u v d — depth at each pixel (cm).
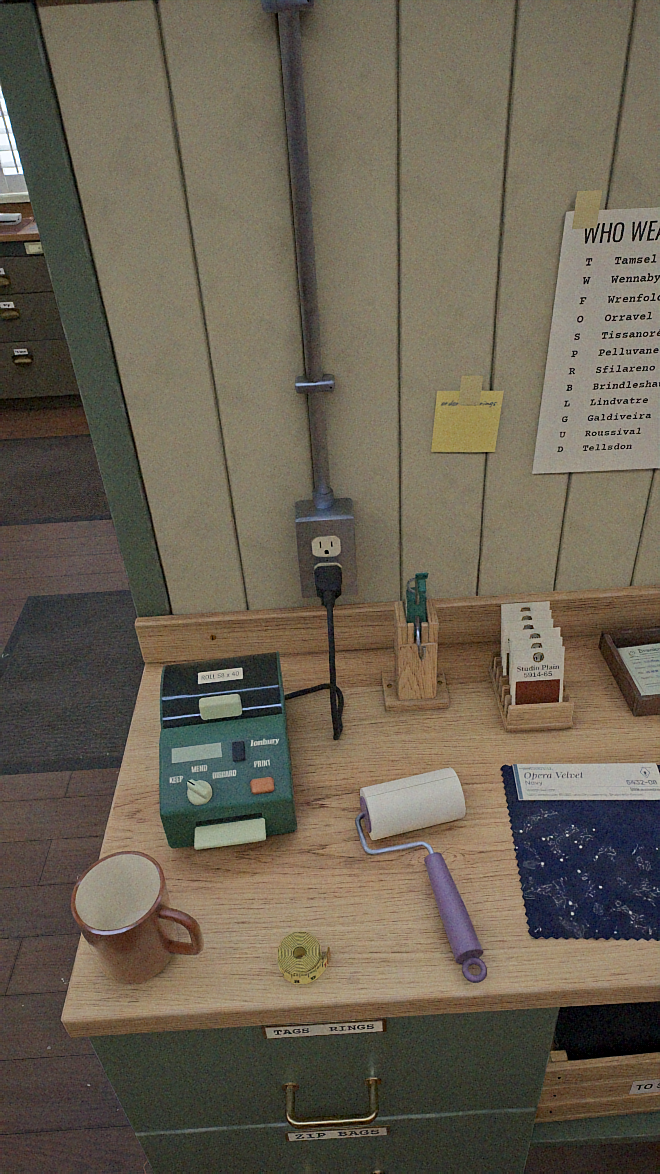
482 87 73.0
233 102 73.0
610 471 96.9
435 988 71.9
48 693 236.3
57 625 262.3
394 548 102.4
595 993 71.8
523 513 100.0
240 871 82.5
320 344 84.4
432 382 89.4
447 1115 89.3
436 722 97.8
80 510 321.8
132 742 97.8
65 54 70.5
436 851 83.2
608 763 91.4
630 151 76.5
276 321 84.8
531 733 95.6
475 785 89.8
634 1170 135.7
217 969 74.4
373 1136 91.7
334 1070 81.6
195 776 82.9
